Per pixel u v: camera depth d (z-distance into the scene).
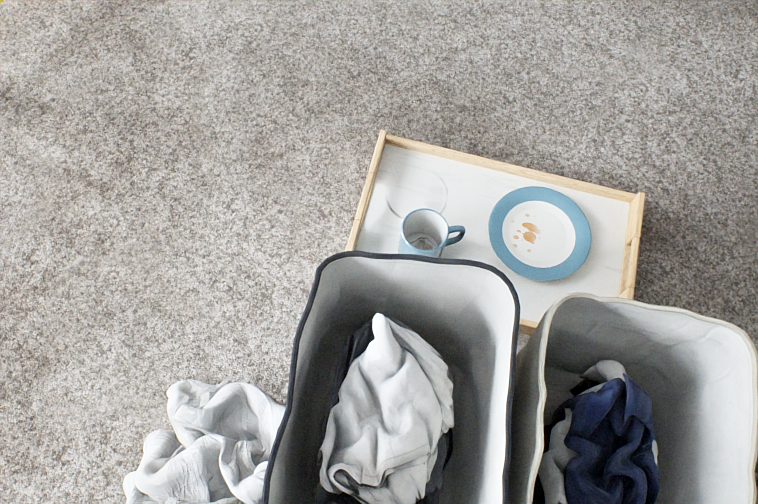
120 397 1.218
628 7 1.606
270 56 1.507
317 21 1.549
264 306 1.293
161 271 1.310
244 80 1.481
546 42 1.557
